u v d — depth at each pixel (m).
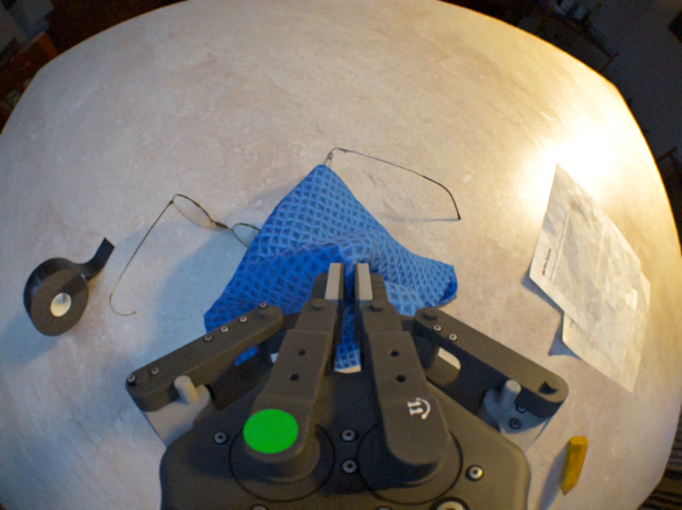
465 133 0.313
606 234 0.304
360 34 0.352
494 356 0.071
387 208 0.277
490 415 0.060
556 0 0.863
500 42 0.402
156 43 0.330
